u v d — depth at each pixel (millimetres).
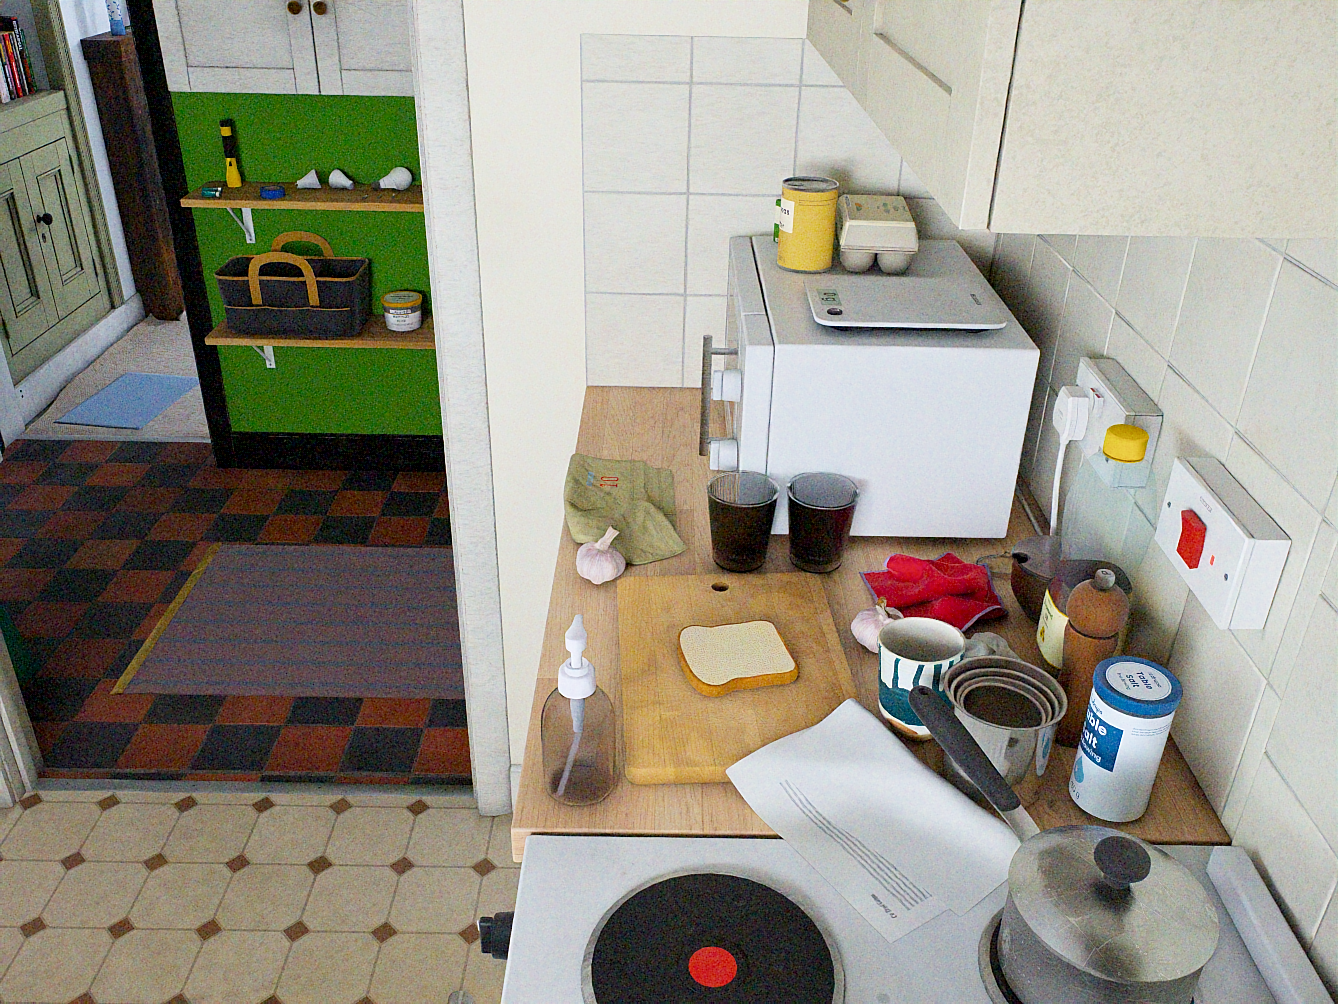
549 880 927
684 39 1570
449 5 1545
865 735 1052
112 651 2688
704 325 1769
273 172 3093
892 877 936
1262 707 934
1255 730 944
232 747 2405
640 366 1802
